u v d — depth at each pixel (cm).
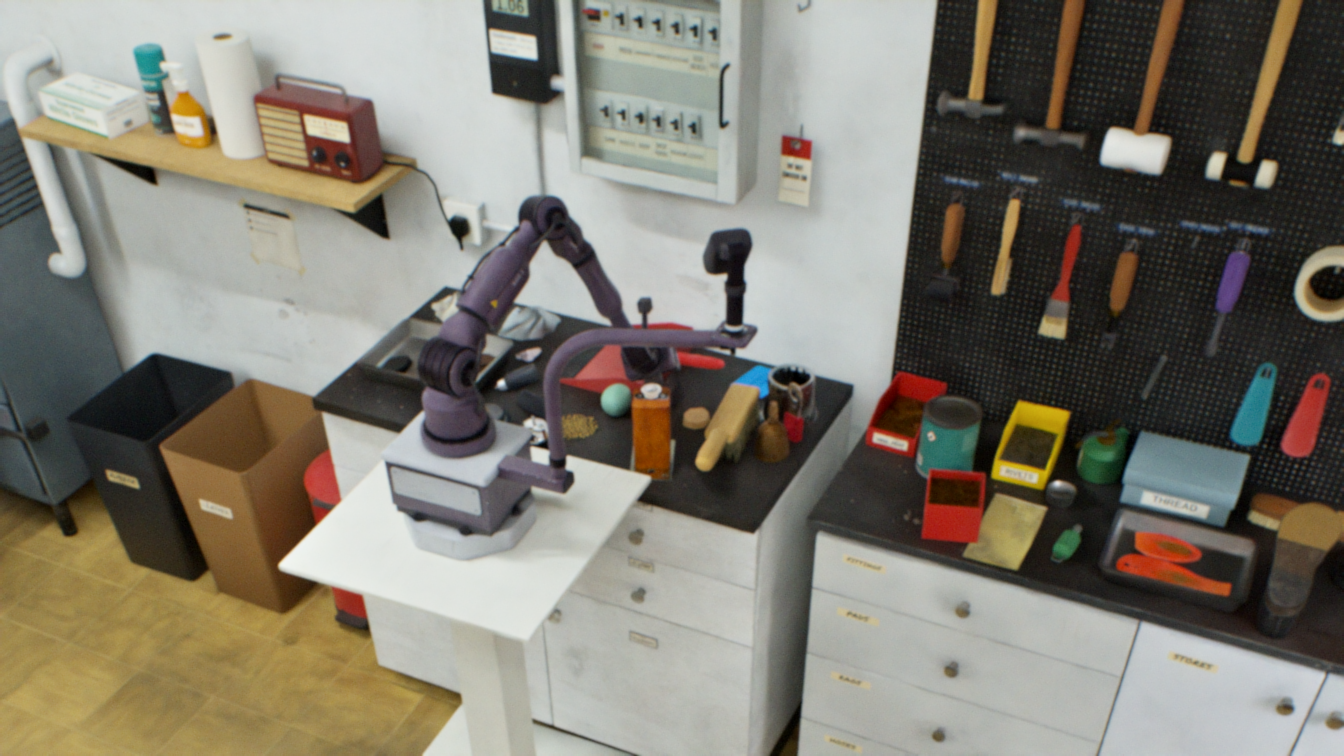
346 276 330.2
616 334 210.5
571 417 277.9
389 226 314.2
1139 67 220.7
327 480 336.3
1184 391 253.3
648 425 258.2
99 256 364.4
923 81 240.1
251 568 358.3
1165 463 251.8
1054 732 262.9
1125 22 217.3
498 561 243.1
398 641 331.4
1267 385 245.3
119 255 360.7
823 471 285.0
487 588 238.1
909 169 251.6
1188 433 258.4
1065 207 240.7
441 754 329.6
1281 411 247.8
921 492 259.3
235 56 284.8
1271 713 237.9
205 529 355.5
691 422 274.2
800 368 290.5
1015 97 232.2
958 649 259.7
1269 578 228.2
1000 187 243.4
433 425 232.4
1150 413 259.2
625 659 298.6
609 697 309.8
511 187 292.5
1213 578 240.2
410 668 336.7
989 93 233.8
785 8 242.2
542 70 264.3
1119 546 246.7
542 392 284.9
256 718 341.0
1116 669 246.4
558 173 285.1
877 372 282.9
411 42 279.9
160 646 359.8
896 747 285.5
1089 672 249.5
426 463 233.8
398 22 278.2
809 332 283.8
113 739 336.7
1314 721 235.1
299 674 351.7
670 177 262.8
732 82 244.8
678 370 267.6
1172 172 229.0
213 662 355.3
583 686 311.3
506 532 242.3
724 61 242.9
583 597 291.3
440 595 237.0
